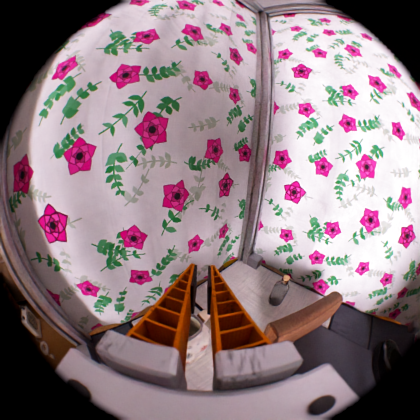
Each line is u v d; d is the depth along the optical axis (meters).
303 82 0.238
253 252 0.486
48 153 0.072
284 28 0.156
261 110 0.317
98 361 0.088
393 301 0.140
